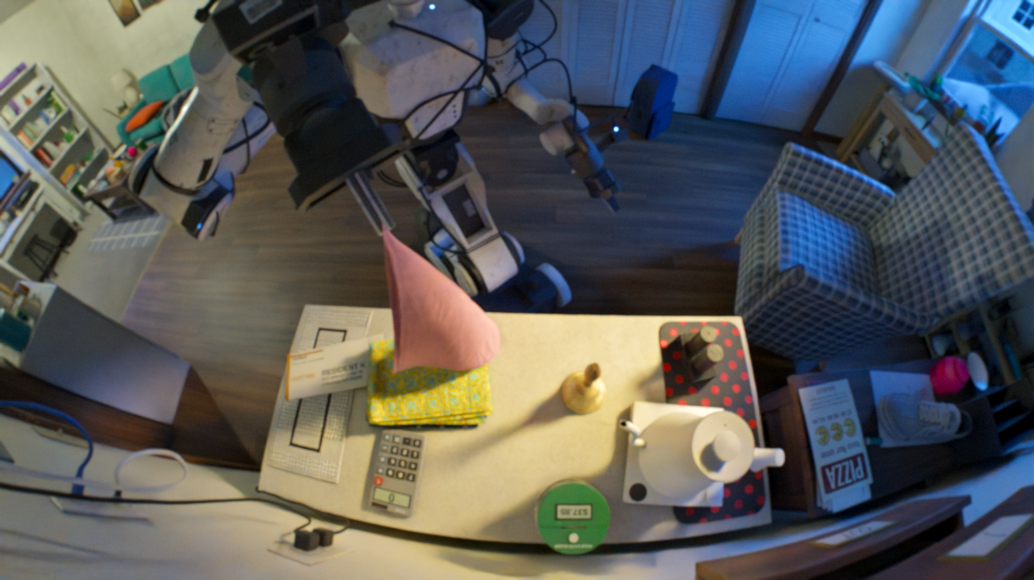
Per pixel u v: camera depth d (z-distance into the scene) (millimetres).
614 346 657
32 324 520
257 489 488
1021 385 386
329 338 660
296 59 208
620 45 1935
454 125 720
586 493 399
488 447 563
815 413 513
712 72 2018
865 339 941
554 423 584
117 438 818
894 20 1299
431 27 479
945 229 750
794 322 1050
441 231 1325
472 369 603
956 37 1025
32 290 600
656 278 1608
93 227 2006
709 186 1939
